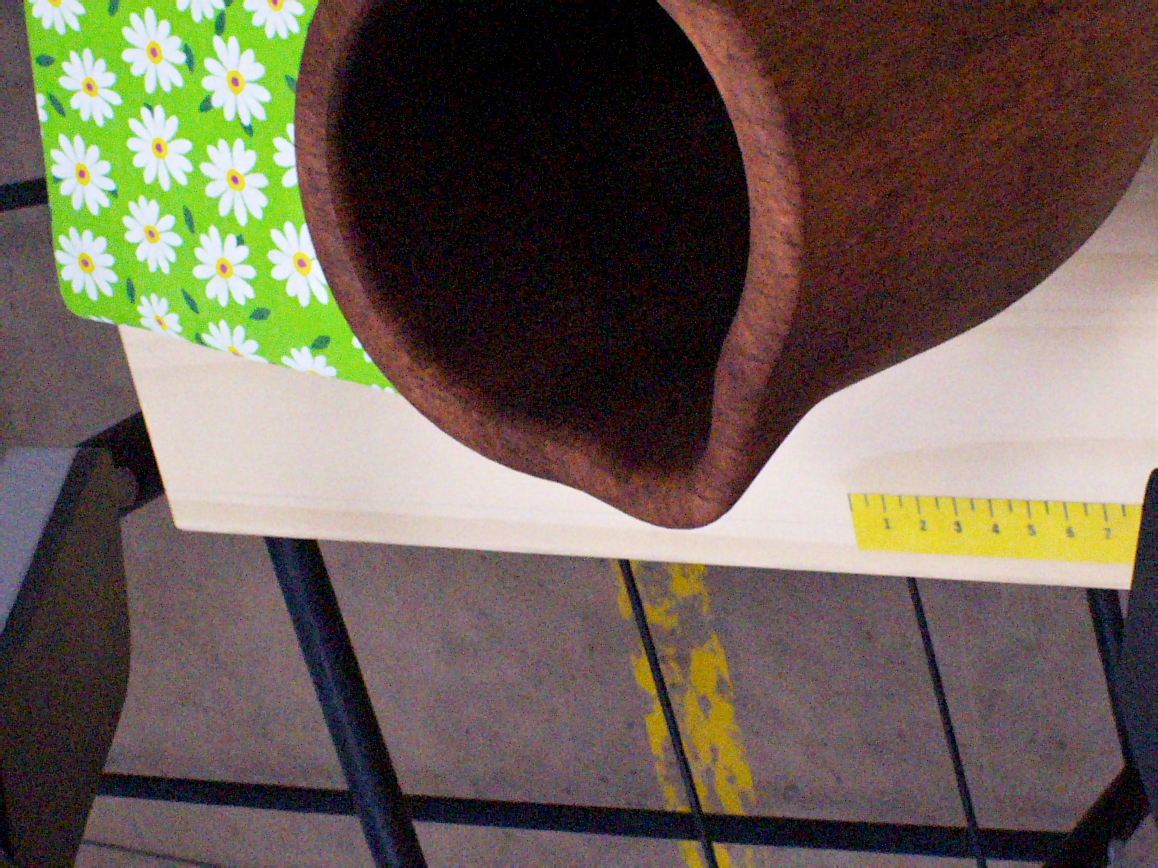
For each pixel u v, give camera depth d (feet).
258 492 2.408
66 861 0.528
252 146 1.894
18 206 5.419
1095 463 1.850
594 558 5.813
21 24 6.220
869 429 1.958
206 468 2.438
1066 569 1.903
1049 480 1.879
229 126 1.901
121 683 0.588
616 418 1.380
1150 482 0.567
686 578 5.672
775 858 5.866
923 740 5.460
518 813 5.265
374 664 6.413
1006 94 1.357
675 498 1.321
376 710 6.482
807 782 5.709
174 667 6.910
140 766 7.197
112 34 1.935
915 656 5.379
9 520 0.530
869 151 1.263
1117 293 1.781
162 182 1.971
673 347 1.488
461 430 1.397
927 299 1.385
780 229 1.220
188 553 6.671
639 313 1.530
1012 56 1.359
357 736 2.894
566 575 5.887
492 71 1.531
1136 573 0.581
